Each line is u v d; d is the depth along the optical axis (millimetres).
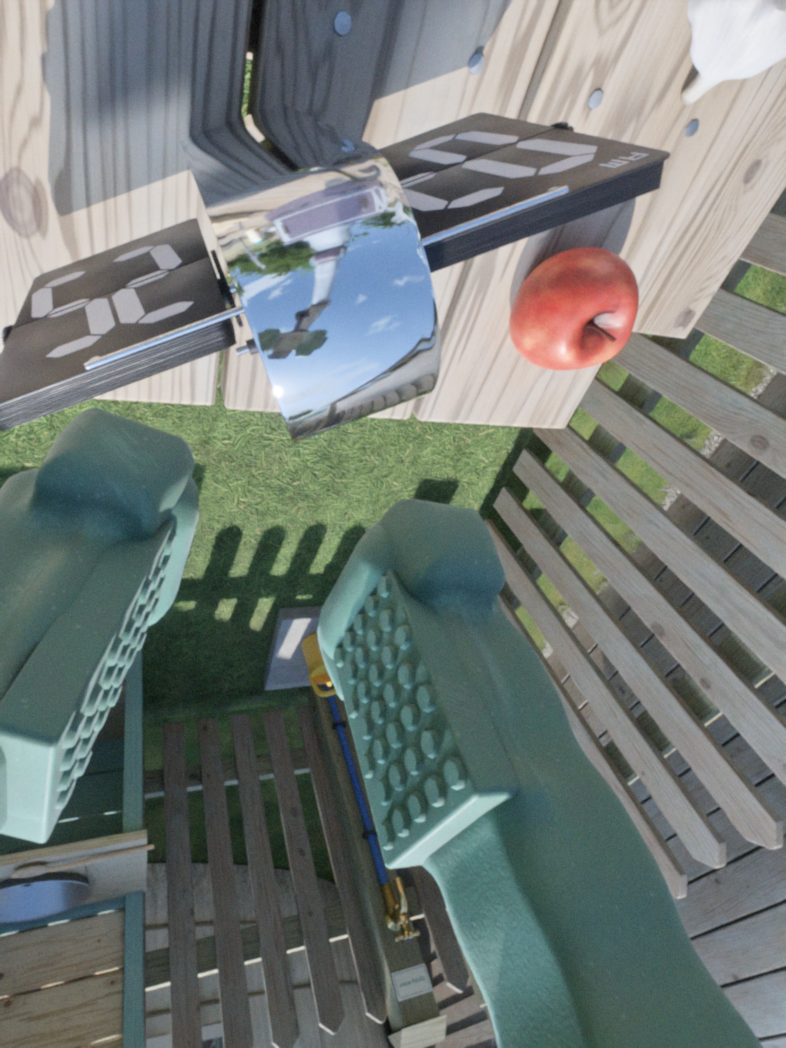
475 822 56
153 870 2818
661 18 266
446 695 59
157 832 2601
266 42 238
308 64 245
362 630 76
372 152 145
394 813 62
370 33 243
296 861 1611
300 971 3084
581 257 304
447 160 207
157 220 272
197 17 226
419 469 1414
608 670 2050
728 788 900
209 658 1750
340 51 245
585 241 335
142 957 1323
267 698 2007
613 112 290
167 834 1598
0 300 279
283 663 1789
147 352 159
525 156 187
